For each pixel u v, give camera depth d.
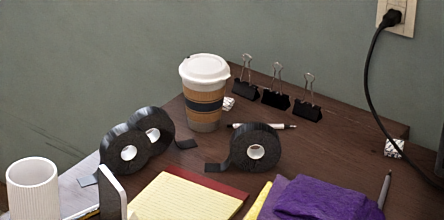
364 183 1.442
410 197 1.409
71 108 2.206
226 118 1.620
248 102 1.670
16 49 2.266
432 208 1.384
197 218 1.354
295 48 1.700
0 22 2.270
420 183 1.441
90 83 2.126
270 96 1.656
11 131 2.409
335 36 1.632
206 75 1.519
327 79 1.677
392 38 1.557
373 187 1.433
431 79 1.536
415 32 1.524
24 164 1.330
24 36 2.226
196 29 1.846
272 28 1.718
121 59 2.026
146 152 1.469
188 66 1.553
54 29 2.141
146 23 1.934
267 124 1.458
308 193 1.357
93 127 2.177
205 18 1.820
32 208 1.282
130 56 2.003
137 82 2.018
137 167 1.473
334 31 1.630
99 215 1.375
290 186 1.383
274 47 1.731
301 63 1.703
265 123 1.458
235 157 1.459
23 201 1.277
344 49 1.629
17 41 2.252
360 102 1.647
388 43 1.566
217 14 1.795
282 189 1.393
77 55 2.120
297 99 1.627
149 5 1.909
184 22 1.861
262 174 1.467
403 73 1.568
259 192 1.423
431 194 1.415
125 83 2.046
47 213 1.296
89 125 2.184
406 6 1.513
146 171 1.477
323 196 1.352
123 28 1.986
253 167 1.466
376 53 1.589
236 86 1.695
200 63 1.562
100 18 2.023
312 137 1.563
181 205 1.383
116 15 1.986
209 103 1.545
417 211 1.377
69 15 2.088
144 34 1.950
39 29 2.178
